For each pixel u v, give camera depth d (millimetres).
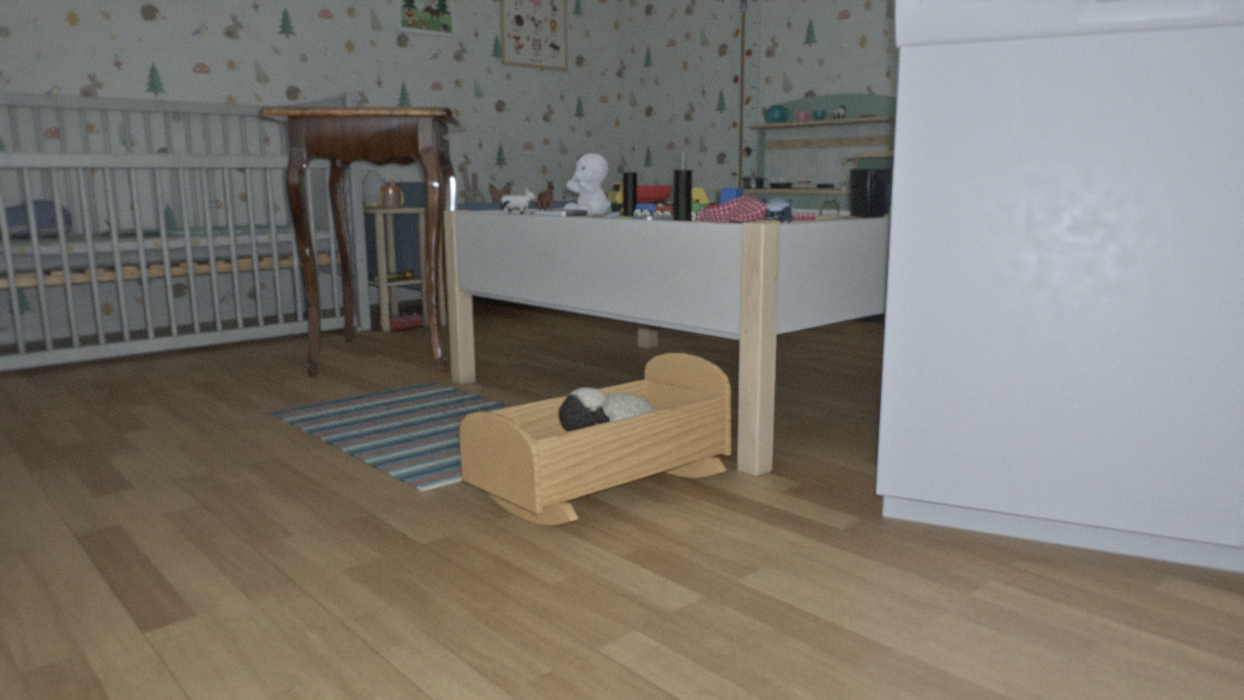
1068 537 1317
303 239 2421
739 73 4200
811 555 1291
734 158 4298
